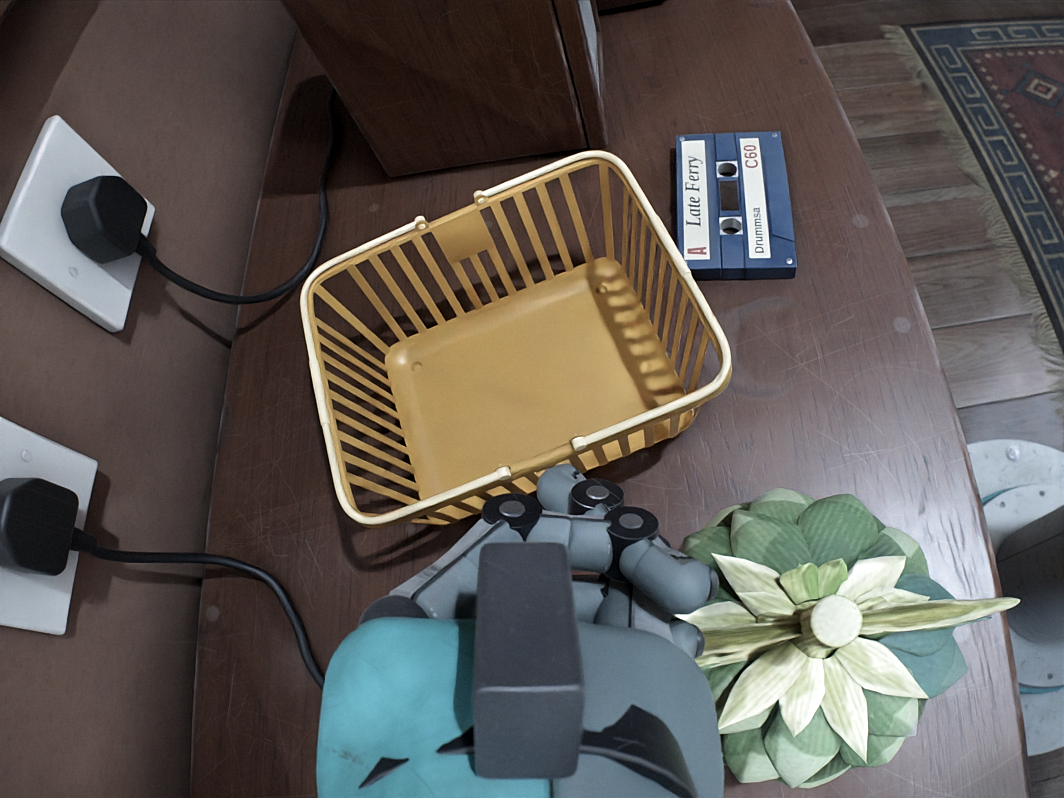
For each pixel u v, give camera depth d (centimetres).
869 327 32.7
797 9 145.0
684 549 23.4
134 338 35.5
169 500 36.4
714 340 26.2
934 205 115.4
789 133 38.8
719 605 20.0
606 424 34.0
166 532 35.7
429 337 38.3
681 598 14.0
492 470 34.5
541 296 37.8
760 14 43.8
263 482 38.2
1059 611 60.2
